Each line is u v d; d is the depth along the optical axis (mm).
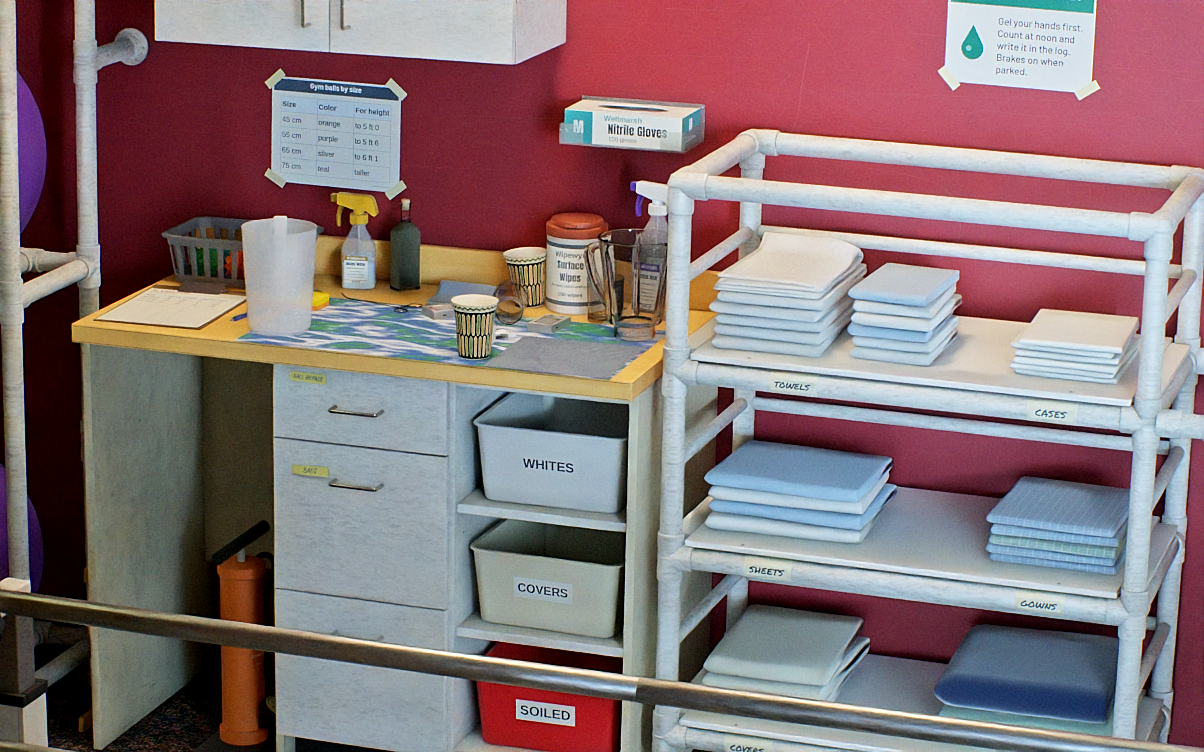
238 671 6287
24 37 6606
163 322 6050
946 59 5991
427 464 5904
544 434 5878
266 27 6072
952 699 5778
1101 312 6017
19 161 6198
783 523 5844
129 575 6369
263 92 6461
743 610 6328
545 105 6273
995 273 6065
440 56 5973
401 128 6383
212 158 6534
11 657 4937
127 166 6602
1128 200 5947
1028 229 6023
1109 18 5873
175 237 6337
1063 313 5791
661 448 5940
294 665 6102
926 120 6034
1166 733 6088
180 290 6305
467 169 6360
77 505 6843
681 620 6205
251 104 6476
